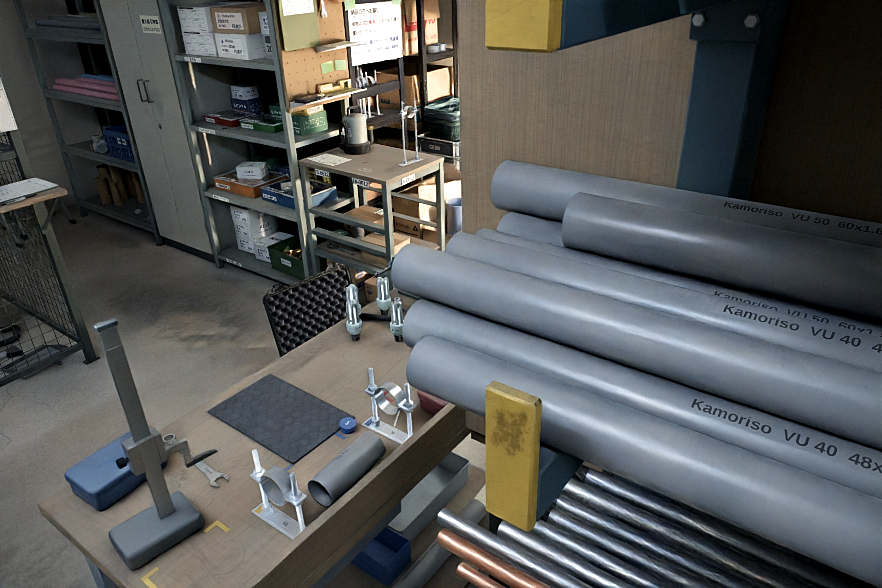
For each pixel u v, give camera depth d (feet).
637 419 1.454
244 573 3.526
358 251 11.152
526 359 1.725
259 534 3.761
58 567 6.974
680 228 1.943
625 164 2.961
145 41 11.923
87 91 14.356
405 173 9.899
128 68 12.626
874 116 2.324
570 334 1.679
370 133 10.985
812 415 1.378
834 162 2.457
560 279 1.847
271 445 4.421
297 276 12.243
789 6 2.346
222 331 11.274
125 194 16.436
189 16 11.174
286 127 10.486
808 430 1.404
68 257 14.337
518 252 1.953
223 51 11.009
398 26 11.920
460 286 1.859
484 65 3.195
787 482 1.275
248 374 10.086
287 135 10.550
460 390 1.668
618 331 1.601
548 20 1.032
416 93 15.657
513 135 3.255
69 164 16.015
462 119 3.402
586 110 2.970
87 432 8.966
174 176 13.198
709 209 2.070
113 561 3.625
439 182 10.736
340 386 5.022
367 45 11.407
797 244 1.782
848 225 1.876
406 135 12.920
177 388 9.818
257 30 10.609
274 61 10.037
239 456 4.355
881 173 2.380
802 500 1.246
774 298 1.850
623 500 2.855
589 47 2.845
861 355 1.448
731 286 1.919
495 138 3.326
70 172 16.083
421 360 1.740
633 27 1.296
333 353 5.441
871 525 1.186
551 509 2.789
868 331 1.681
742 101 2.128
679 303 1.672
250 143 13.415
